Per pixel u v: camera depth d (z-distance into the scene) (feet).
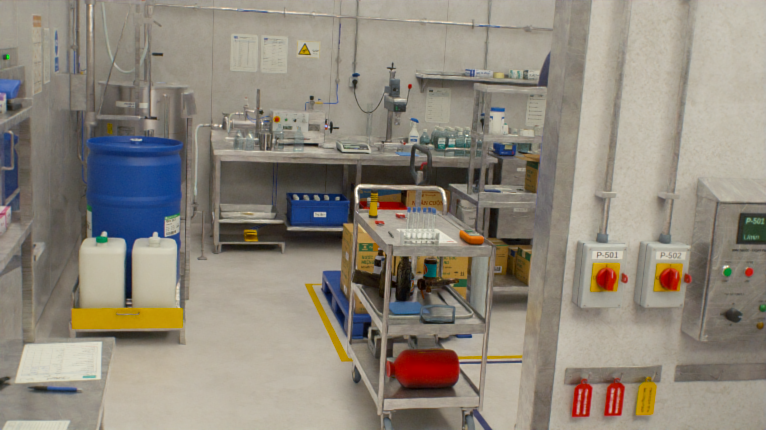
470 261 21.340
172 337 17.895
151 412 14.388
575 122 7.254
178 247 18.988
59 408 7.261
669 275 7.411
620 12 7.151
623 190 7.465
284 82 26.553
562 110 7.211
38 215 17.180
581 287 7.364
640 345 7.791
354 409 14.968
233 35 25.976
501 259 21.481
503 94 28.015
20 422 6.964
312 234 27.581
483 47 27.584
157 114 23.375
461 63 27.542
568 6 7.098
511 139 19.740
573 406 7.687
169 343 17.548
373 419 14.621
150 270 17.150
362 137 27.143
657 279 7.450
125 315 17.036
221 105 26.310
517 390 16.212
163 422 14.053
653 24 7.229
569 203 7.385
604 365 7.757
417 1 26.887
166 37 25.618
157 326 17.205
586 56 7.169
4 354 8.345
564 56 7.158
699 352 7.928
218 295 20.881
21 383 7.710
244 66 26.213
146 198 18.074
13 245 7.523
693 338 7.887
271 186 27.088
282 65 26.432
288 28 26.267
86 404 7.367
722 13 7.333
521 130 20.014
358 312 18.453
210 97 26.200
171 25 25.581
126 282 18.300
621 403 7.778
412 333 13.397
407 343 16.249
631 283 7.653
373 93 27.165
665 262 7.446
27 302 8.610
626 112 7.332
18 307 15.158
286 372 16.414
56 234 19.781
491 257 13.431
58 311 19.060
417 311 14.135
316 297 21.178
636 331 7.756
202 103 26.187
